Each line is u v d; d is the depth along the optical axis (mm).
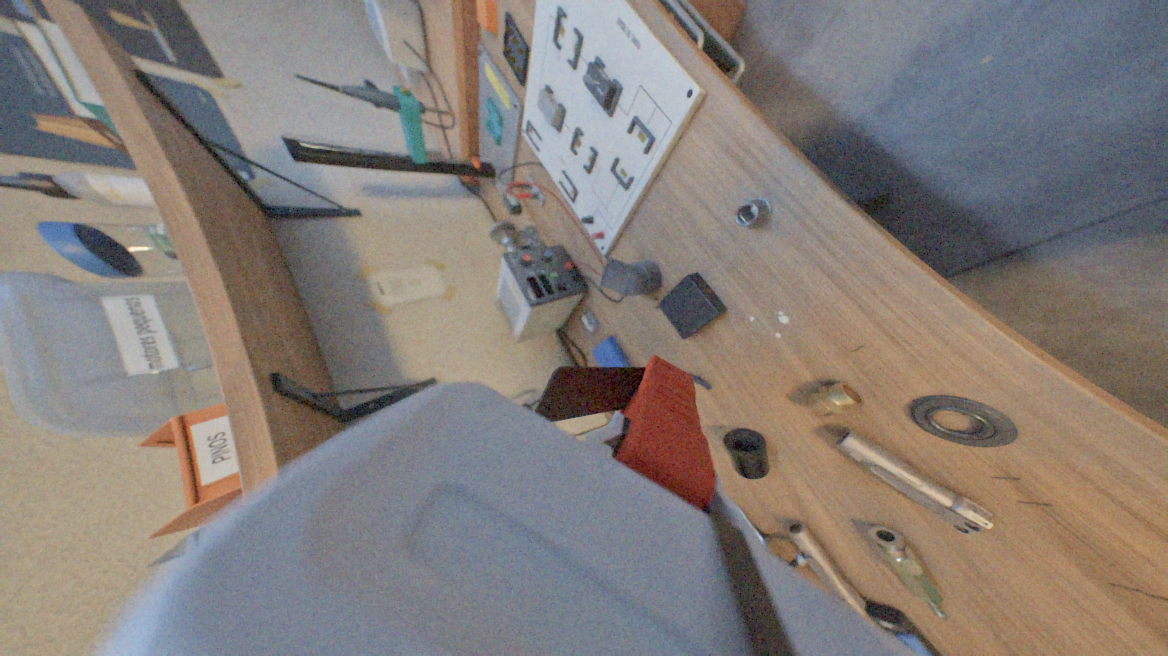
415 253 735
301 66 886
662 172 376
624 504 84
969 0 689
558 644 54
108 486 413
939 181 759
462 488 68
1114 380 708
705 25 472
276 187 674
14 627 368
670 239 399
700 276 377
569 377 168
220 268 354
